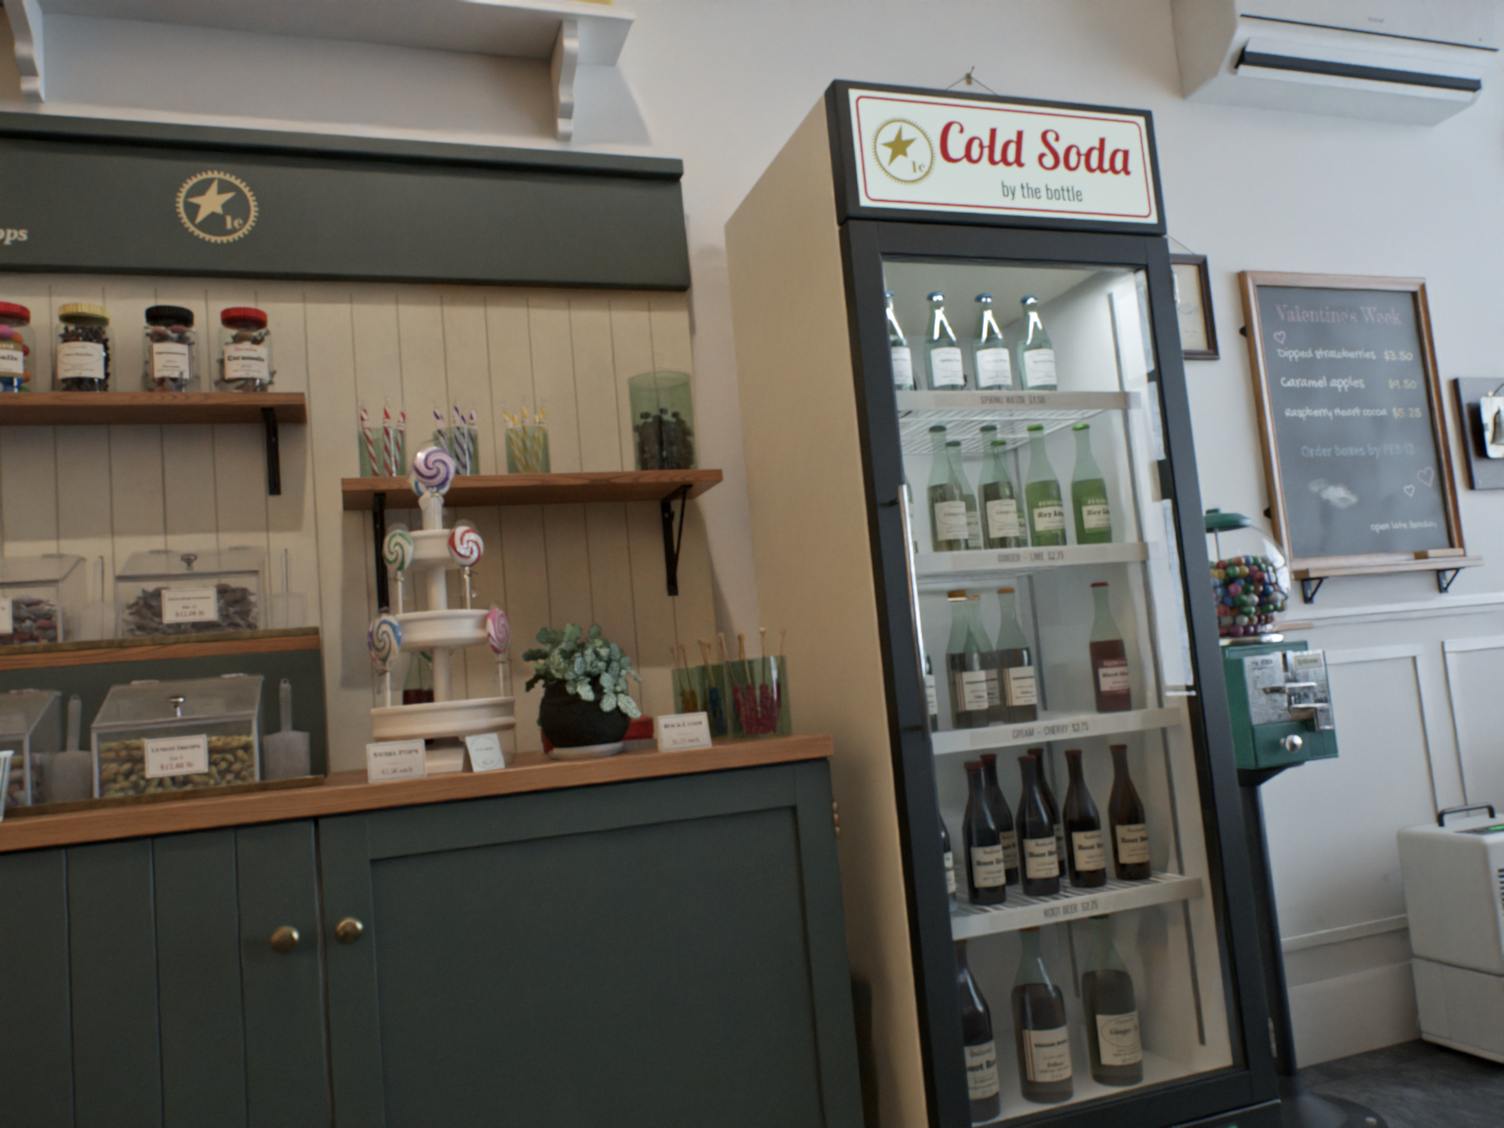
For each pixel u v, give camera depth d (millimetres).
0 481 1886
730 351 2370
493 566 2131
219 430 2005
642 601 2215
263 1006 1451
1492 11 2947
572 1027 1578
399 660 2057
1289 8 2721
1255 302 2825
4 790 1424
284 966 1464
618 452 2235
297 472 2039
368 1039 1486
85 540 1917
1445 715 2883
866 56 2562
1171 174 2805
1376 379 2935
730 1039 1647
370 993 1493
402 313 2132
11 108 1987
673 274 2278
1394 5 2835
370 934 1501
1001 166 1892
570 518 2189
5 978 1366
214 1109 1420
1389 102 2955
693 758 1660
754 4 2486
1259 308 2837
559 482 1997
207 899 1445
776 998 1676
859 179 1802
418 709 1662
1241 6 2673
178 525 1966
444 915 1541
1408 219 3049
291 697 1799
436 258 2129
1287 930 2649
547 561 2163
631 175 2268
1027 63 2704
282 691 1796
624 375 2258
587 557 2189
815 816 1720
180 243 1987
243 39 2127
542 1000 1569
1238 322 2818
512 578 2139
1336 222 2964
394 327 2124
